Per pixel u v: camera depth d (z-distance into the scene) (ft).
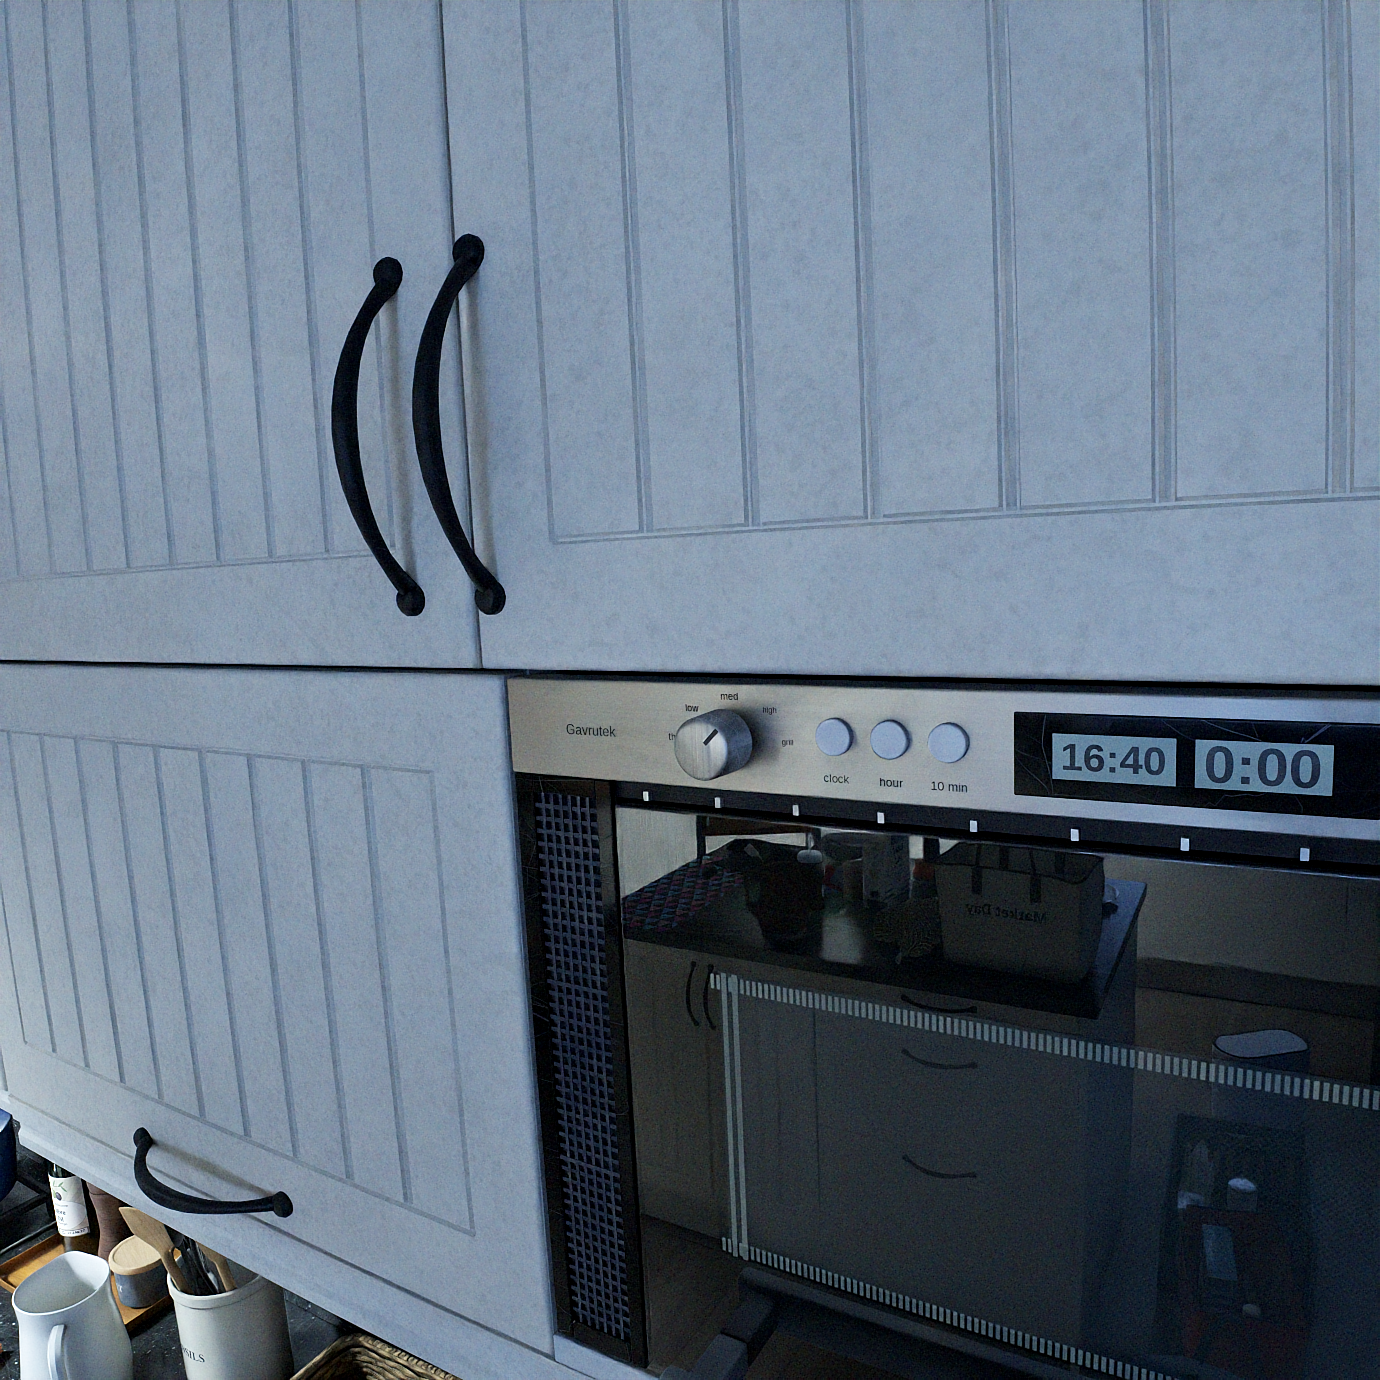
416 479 1.644
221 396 1.871
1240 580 1.063
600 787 1.537
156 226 1.913
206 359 1.888
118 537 2.102
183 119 1.839
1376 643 1.006
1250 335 1.027
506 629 1.587
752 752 1.393
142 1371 3.851
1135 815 1.148
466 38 1.483
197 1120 2.248
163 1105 2.317
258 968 2.042
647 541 1.435
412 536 1.665
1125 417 1.100
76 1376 3.526
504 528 1.563
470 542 1.617
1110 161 1.072
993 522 1.188
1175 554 1.092
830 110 1.220
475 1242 1.817
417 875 1.763
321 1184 2.035
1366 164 0.954
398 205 1.591
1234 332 1.035
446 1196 1.840
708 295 1.337
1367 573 1.002
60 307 2.115
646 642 1.457
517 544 1.554
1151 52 1.043
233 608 1.930
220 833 2.047
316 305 1.713
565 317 1.457
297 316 1.740
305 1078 2.011
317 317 1.715
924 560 1.236
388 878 1.802
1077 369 1.118
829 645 1.314
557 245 1.448
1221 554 1.069
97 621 2.184
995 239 1.149
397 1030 1.846
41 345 2.171
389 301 1.626
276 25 1.682
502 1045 1.712
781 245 1.276
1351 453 1.000
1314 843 1.075
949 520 1.216
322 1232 2.057
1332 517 1.012
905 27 1.161
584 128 1.400
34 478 2.250
